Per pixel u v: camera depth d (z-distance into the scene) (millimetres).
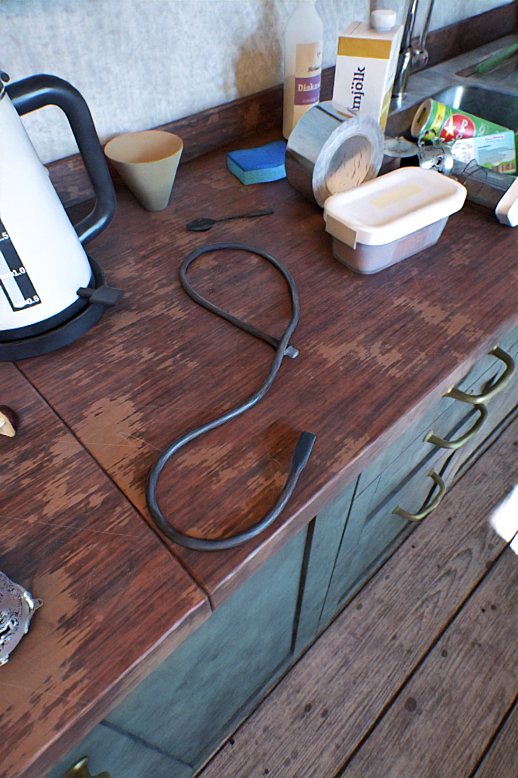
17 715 286
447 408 665
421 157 667
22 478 392
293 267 583
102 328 514
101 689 293
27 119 610
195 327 513
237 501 375
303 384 455
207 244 620
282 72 843
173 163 621
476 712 1029
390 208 547
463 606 1171
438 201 547
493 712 1029
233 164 734
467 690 1055
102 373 470
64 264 470
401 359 475
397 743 996
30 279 445
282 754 986
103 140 690
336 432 417
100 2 597
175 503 374
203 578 336
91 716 297
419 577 1215
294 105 786
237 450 406
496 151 917
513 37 1205
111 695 301
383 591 1194
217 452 405
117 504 375
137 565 343
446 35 1077
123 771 515
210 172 758
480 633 1129
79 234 526
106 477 392
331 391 449
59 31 583
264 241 623
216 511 369
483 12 1147
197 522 364
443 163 676
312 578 661
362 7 889
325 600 858
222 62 753
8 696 292
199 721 697
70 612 323
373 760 978
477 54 1122
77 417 434
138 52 658
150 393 451
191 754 802
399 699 1046
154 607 324
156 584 334
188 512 369
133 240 630
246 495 378
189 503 374
